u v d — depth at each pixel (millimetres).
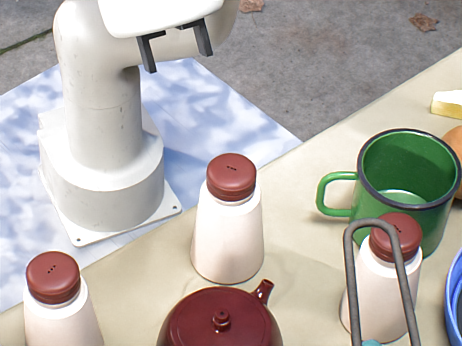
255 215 796
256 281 835
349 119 974
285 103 2010
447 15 2204
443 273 833
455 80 1011
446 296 777
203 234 810
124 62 994
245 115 1259
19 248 1109
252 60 2106
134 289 831
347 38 2152
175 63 1331
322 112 1990
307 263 847
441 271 835
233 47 2136
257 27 2183
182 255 857
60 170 1096
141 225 1127
